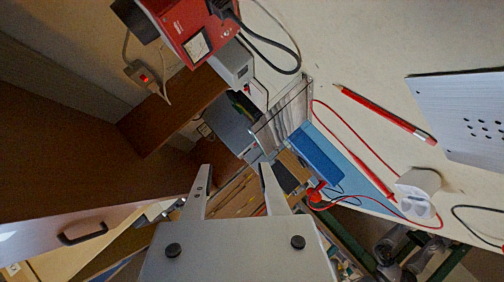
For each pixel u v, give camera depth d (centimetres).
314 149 56.6
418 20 16.6
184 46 34.2
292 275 8.7
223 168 143.3
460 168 24.0
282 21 30.4
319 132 49.0
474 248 211.4
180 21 30.3
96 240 62.5
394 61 20.9
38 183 31.3
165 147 106.6
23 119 38.7
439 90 18.8
